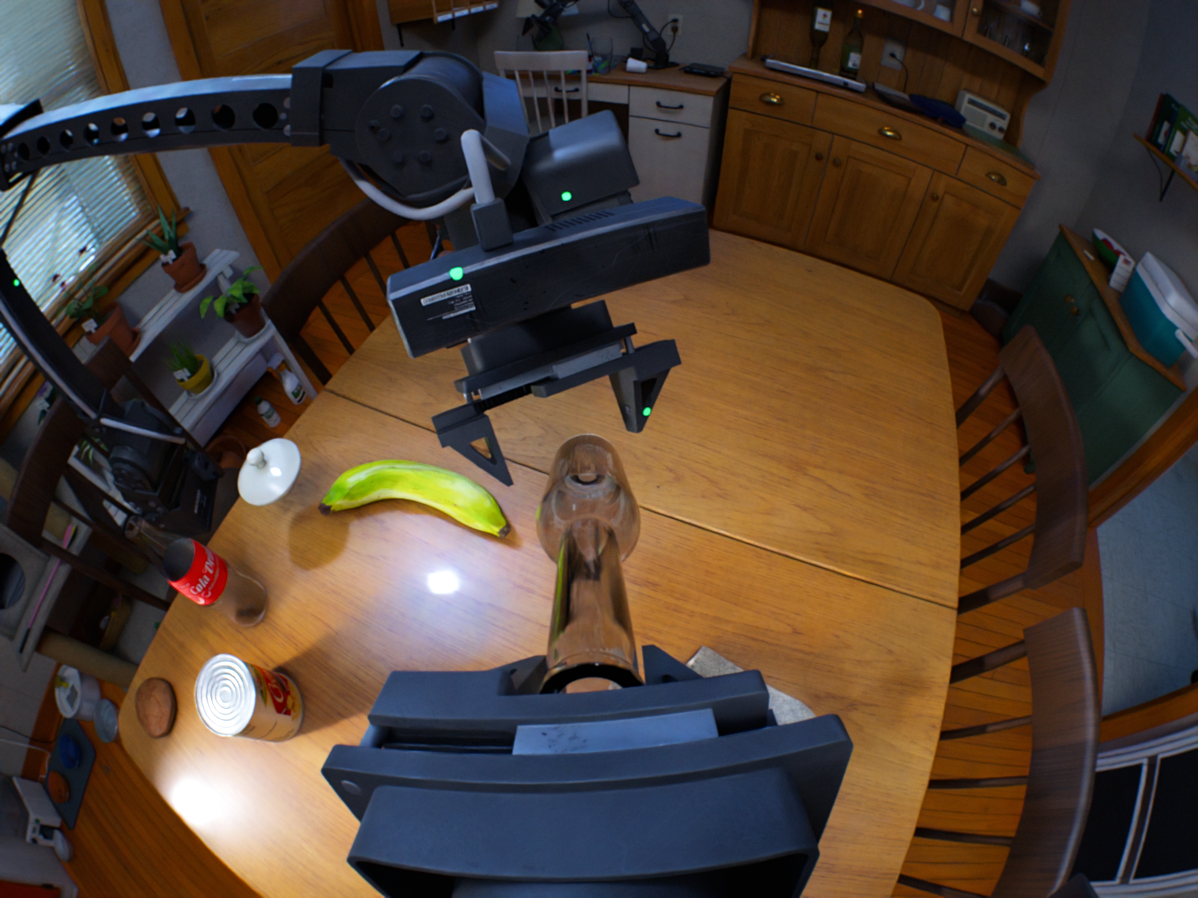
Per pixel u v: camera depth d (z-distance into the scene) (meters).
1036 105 1.149
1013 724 0.334
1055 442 0.452
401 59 0.179
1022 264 1.768
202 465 0.519
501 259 0.158
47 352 0.257
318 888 0.286
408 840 0.062
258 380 1.715
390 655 0.441
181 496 0.473
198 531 0.507
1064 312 1.180
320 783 0.356
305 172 1.626
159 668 0.403
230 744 0.366
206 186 1.163
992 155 1.198
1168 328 0.666
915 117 1.266
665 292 0.750
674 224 0.172
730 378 0.643
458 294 0.158
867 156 1.498
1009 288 1.901
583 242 0.164
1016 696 0.932
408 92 0.172
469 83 0.199
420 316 0.158
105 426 0.346
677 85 1.550
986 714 0.924
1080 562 0.324
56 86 0.465
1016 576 0.421
